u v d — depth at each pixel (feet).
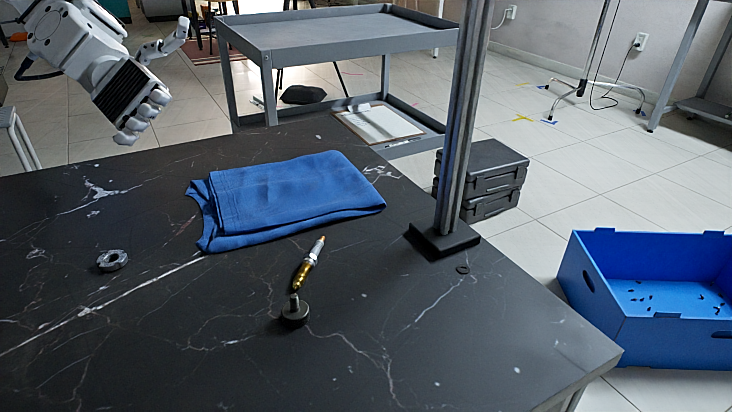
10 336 1.236
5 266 1.477
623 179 7.478
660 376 4.242
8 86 10.776
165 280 1.436
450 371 1.169
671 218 6.521
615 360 1.239
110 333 1.252
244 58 13.194
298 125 2.514
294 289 1.393
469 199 6.053
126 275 1.452
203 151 2.217
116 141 1.547
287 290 1.409
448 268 1.512
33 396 1.086
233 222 1.657
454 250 1.572
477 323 1.309
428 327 1.293
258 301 1.366
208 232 1.649
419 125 5.084
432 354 1.213
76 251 1.549
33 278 1.432
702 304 5.042
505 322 1.315
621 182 7.391
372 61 13.269
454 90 1.341
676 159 8.155
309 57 3.478
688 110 9.004
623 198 6.964
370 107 5.468
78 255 1.532
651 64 10.378
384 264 1.523
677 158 8.191
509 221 6.372
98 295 1.374
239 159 2.152
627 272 5.304
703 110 8.846
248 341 1.238
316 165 2.045
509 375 1.162
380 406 1.081
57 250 1.552
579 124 9.465
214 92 10.707
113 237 1.620
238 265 1.504
